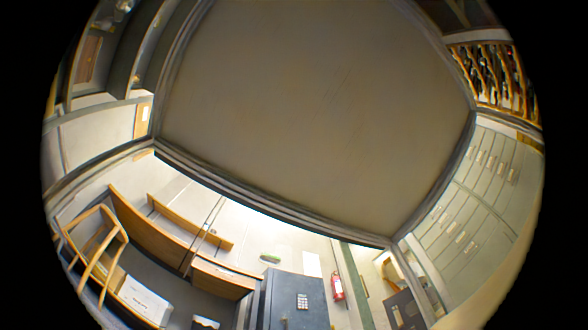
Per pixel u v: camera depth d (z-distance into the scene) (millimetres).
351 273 1739
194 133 455
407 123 451
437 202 823
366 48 360
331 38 353
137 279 566
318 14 320
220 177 472
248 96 420
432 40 294
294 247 2082
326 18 325
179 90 395
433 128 454
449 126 447
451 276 403
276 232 2193
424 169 525
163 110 404
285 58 380
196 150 478
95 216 430
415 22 277
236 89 410
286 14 320
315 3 302
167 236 730
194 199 1862
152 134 404
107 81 333
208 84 397
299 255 1978
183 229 1382
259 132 462
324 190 544
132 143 324
